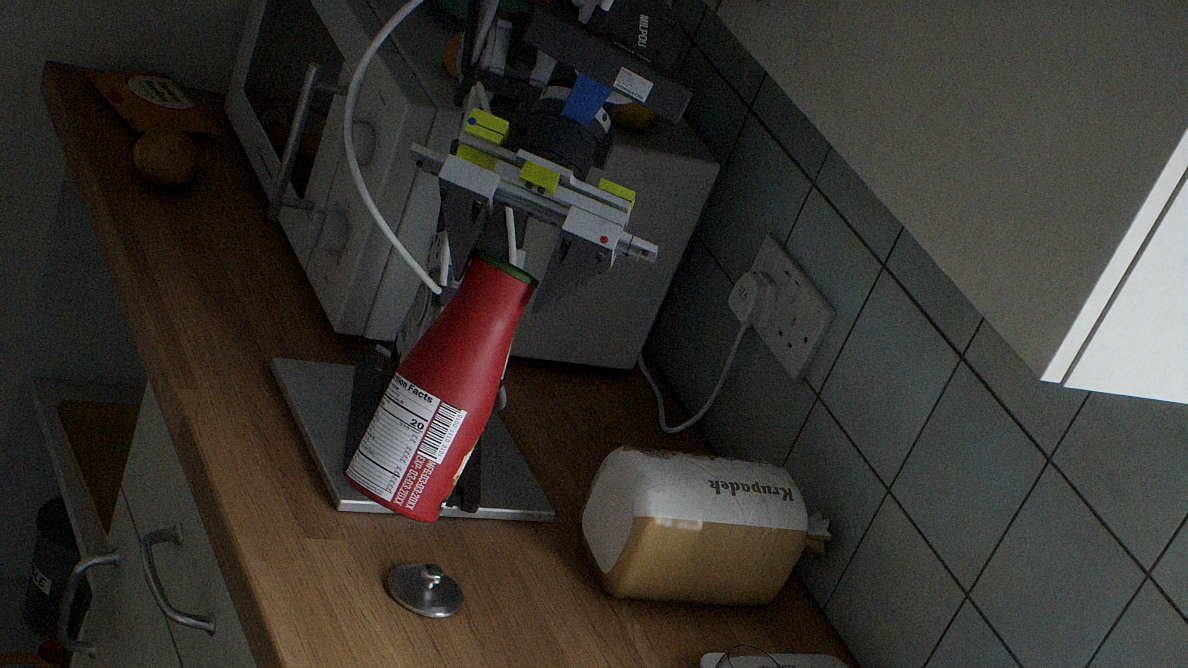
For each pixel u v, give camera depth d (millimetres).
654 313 1975
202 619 1620
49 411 2246
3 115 2065
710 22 1994
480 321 1380
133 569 1826
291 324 1826
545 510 1733
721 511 1663
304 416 1687
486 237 1622
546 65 1615
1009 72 1155
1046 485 1562
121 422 2282
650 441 1944
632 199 1411
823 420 1822
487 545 1673
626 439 1926
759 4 1382
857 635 1773
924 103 1223
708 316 1993
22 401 2306
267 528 1558
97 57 2066
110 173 1908
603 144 1402
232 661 1585
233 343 1756
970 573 1640
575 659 1595
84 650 1928
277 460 1639
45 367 2287
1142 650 1470
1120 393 1170
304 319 1844
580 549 1730
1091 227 1095
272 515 1574
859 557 1772
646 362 2079
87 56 2060
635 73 1278
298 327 1827
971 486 1640
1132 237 1077
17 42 2016
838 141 1300
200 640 1655
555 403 1922
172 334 1725
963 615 1647
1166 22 1048
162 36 2081
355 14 1789
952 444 1662
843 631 1792
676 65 2050
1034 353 1135
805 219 1848
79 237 2187
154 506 1771
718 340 1976
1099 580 1510
